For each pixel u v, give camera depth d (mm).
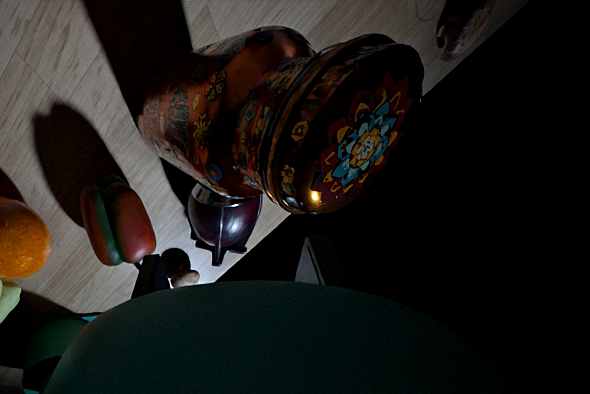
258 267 1746
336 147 79
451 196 994
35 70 185
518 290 1107
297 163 82
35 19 169
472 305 1143
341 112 73
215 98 107
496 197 877
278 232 1578
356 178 90
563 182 911
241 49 100
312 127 75
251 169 109
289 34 99
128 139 235
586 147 787
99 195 214
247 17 204
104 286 344
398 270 1428
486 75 1303
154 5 183
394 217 1552
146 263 62
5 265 203
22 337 350
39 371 311
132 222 224
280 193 97
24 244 203
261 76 98
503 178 840
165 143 171
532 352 1327
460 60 292
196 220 260
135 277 351
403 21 245
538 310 1373
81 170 239
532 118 783
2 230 190
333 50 72
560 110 775
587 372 1198
